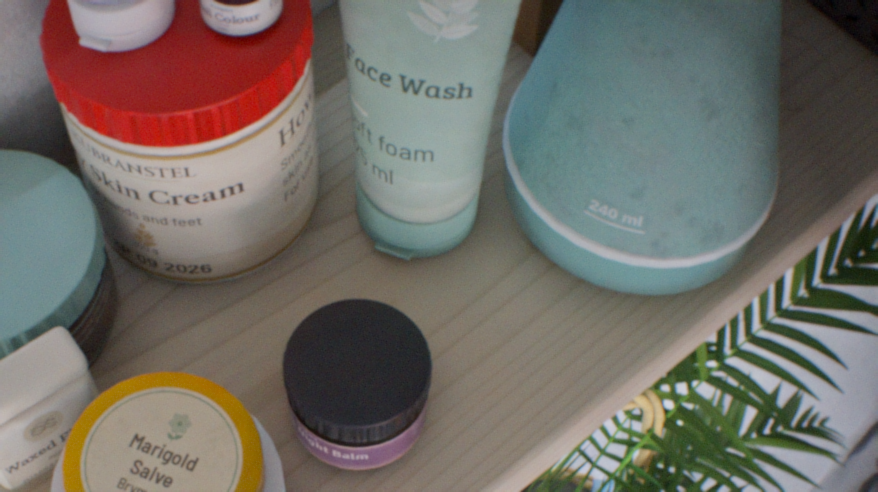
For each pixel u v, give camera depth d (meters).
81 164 0.416
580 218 0.410
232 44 0.372
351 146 0.472
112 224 0.431
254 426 0.373
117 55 0.373
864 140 0.462
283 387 0.429
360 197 0.439
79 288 0.401
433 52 0.361
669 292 0.429
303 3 0.378
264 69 0.367
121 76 0.369
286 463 0.417
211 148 0.380
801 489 1.487
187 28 0.376
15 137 0.446
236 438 0.371
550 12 0.465
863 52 0.482
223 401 0.377
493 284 0.442
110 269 0.432
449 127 0.386
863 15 0.471
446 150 0.395
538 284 0.441
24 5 0.400
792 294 0.751
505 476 0.411
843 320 0.722
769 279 0.447
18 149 0.452
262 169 0.400
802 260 0.745
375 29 0.364
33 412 0.388
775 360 1.380
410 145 0.394
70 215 0.408
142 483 0.367
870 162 0.457
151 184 0.395
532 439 0.416
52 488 0.386
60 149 0.467
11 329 0.391
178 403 0.377
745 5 0.332
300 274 0.448
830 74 0.477
